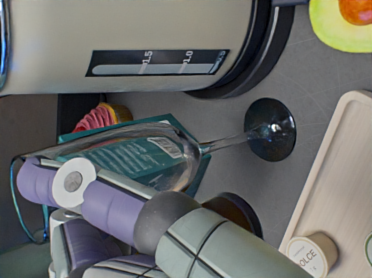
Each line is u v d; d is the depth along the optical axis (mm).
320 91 315
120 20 247
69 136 387
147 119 444
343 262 322
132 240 116
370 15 230
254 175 386
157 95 481
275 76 344
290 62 330
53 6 222
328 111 313
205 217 107
